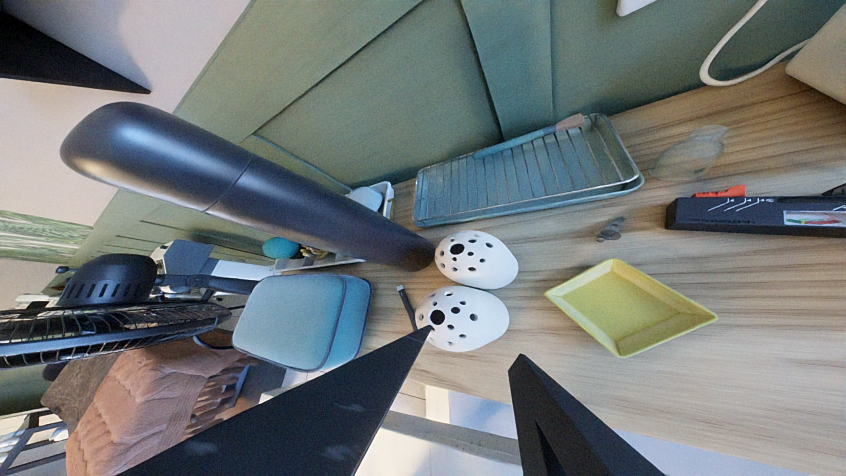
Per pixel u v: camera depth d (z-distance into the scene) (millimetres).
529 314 236
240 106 323
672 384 167
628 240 223
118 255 490
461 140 388
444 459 232
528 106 312
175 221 829
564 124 271
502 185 330
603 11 216
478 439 250
